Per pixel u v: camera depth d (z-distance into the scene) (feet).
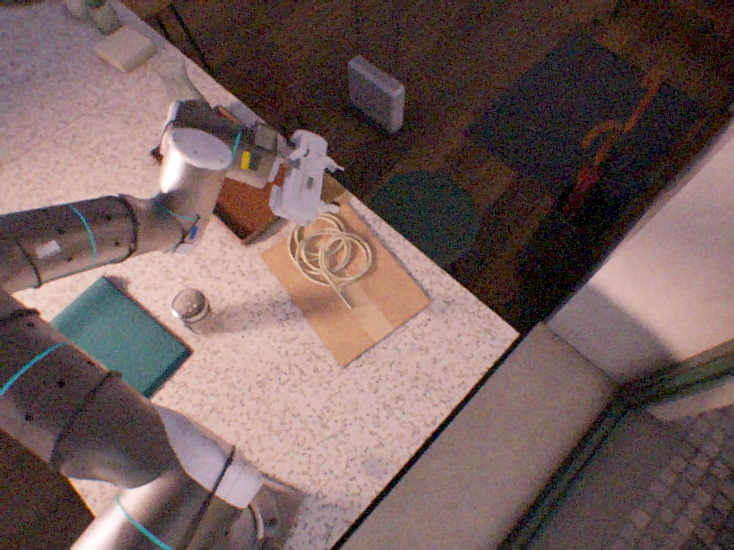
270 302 3.375
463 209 4.681
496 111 7.975
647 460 4.353
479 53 8.539
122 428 1.604
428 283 3.429
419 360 3.201
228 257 3.522
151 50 4.339
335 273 3.450
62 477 5.714
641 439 4.438
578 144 7.687
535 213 7.179
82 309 3.286
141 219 2.471
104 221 2.323
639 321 3.759
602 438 4.304
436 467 4.304
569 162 7.544
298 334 3.278
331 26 8.838
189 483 1.579
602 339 4.297
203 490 1.585
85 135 3.992
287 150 3.171
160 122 4.045
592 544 4.080
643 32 8.735
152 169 3.848
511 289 6.677
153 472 1.592
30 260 2.056
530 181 7.402
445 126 7.865
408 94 8.152
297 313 3.341
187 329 3.297
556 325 4.709
